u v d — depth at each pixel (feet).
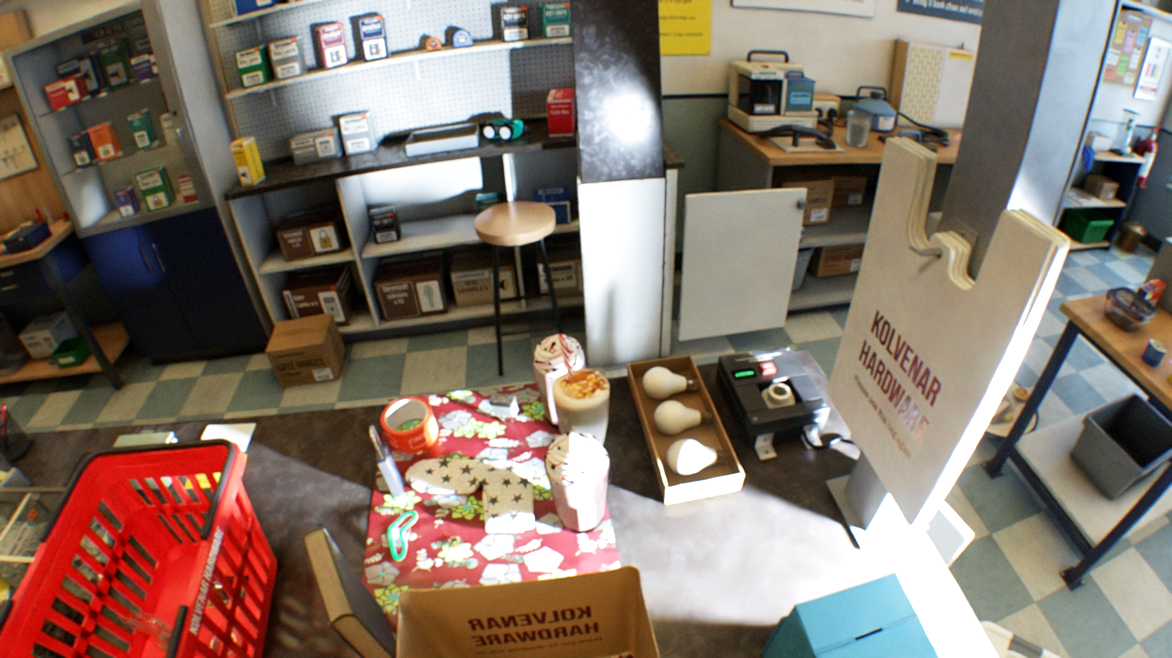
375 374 7.877
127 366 8.068
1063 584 4.361
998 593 4.468
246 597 2.162
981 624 3.519
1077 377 7.005
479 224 6.907
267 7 5.840
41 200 6.556
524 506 2.668
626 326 7.594
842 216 8.655
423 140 7.537
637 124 6.063
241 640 1.923
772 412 2.922
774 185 8.117
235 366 8.062
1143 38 8.180
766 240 7.058
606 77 5.757
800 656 1.602
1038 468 5.060
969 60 7.871
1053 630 3.980
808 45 7.884
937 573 2.194
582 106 5.874
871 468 2.380
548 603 1.654
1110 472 4.485
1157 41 8.207
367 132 7.244
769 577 2.313
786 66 7.621
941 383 1.713
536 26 7.148
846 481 2.710
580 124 5.968
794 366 3.223
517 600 1.614
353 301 8.606
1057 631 3.960
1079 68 1.157
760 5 7.391
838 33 7.806
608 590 1.654
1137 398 4.939
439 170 8.102
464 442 3.086
